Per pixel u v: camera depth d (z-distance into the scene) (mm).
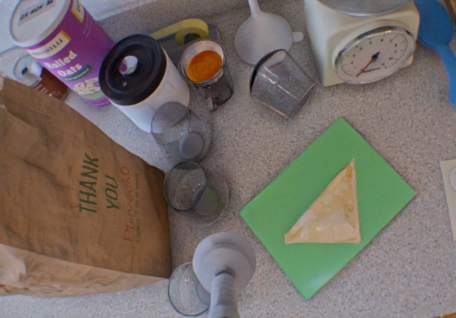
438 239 505
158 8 701
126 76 588
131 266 468
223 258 232
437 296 481
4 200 308
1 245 297
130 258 464
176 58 705
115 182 460
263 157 615
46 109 389
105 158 450
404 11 472
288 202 571
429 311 477
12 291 445
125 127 705
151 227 526
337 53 520
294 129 617
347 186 548
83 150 414
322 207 540
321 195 547
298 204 566
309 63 650
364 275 517
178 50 687
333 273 521
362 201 543
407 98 585
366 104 599
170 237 611
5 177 320
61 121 400
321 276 524
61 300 623
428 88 580
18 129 335
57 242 356
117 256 442
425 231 514
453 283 480
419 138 559
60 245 358
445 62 542
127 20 719
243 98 660
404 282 499
